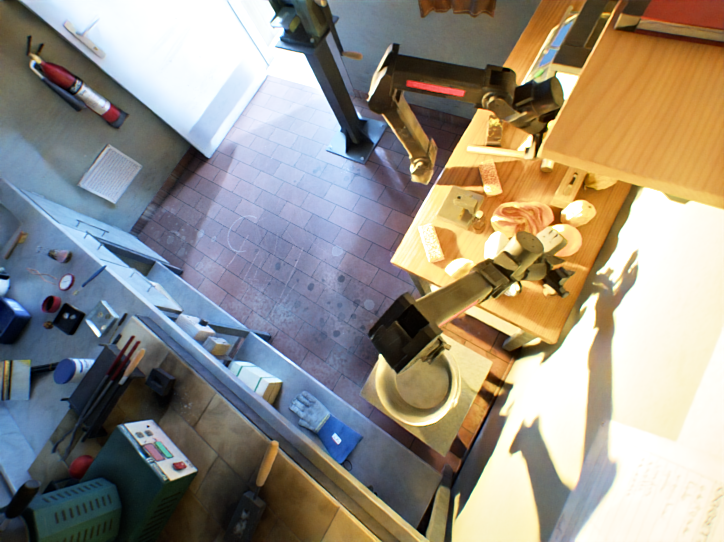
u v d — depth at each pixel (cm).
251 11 267.1
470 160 103.7
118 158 230.7
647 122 39.1
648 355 38.8
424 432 120.8
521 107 69.5
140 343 110.6
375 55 196.0
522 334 104.0
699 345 30.7
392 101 73.1
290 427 94.4
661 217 58.2
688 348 32.1
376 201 210.9
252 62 263.4
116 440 86.7
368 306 190.3
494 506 68.8
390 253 196.8
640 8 41.5
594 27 79.9
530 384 94.8
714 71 38.7
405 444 162.4
